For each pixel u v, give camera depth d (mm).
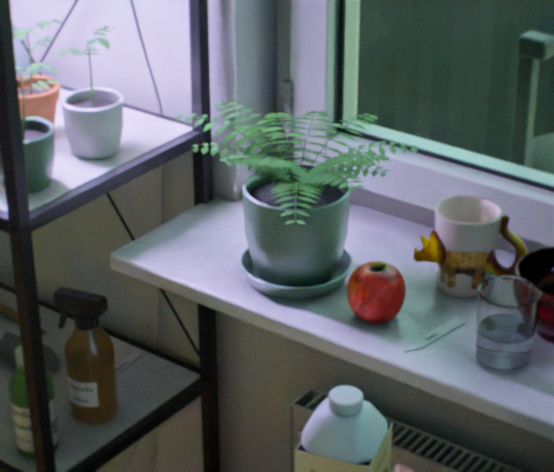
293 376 1890
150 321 2038
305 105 1774
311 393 1809
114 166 1667
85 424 1850
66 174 1647
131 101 1877
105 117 1654
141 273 1664
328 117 1665
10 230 1537
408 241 1717
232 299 1585
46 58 1954
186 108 1816
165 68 1811
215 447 2017
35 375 1622
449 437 1751
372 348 1487
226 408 2007
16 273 1563
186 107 1815
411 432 1723
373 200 1794
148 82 1842
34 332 1598
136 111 1831
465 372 1442
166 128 1777
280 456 1973
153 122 1796
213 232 1741
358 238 1725
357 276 1518
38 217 1552
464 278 1570
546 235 1618
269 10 1760
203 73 1730
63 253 2106
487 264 1565
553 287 1547
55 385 1937
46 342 2043
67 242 2089
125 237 1998
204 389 1951
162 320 2019
